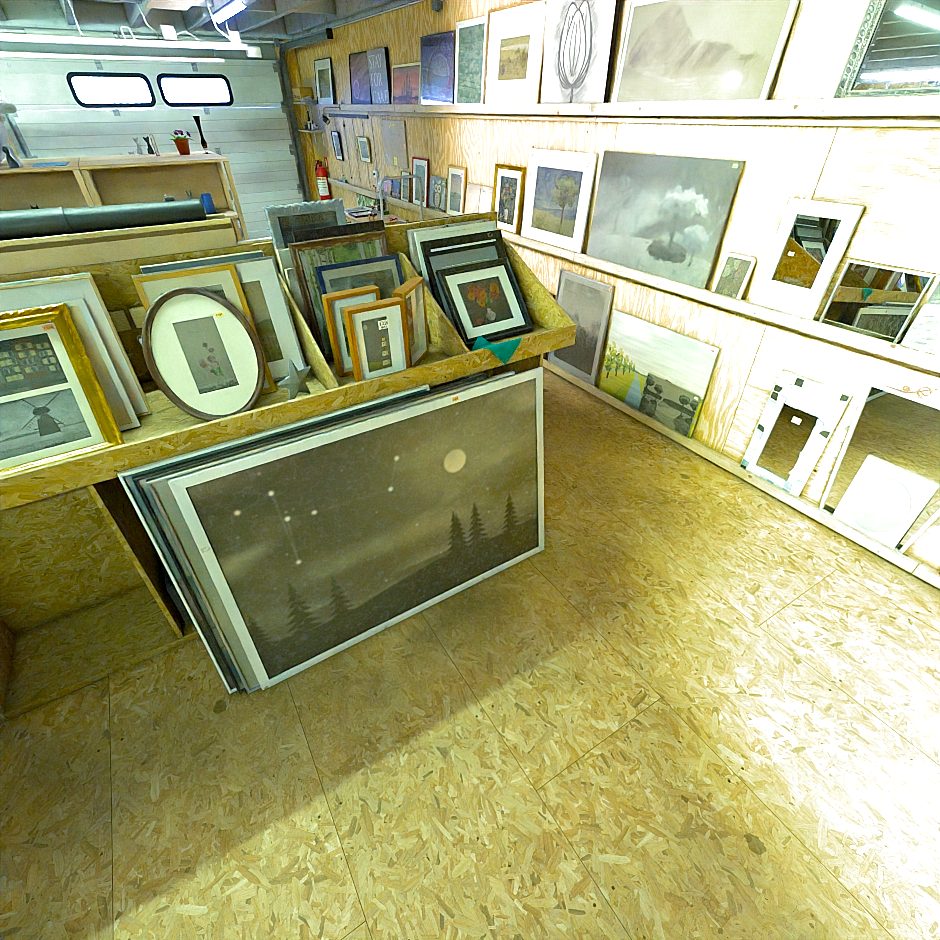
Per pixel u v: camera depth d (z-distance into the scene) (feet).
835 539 8.233
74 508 6.533
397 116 16.323
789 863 4.832
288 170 23.681
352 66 17.741
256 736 5.866
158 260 5.679
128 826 5.187
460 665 6.529
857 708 6.005
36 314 4.723
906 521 7.443
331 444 5.490
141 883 4.815
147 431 5.265
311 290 6.228
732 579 7.596
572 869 4.811
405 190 17.257
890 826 5.065
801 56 6.858
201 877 4.834
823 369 7.839
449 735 5.820
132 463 4.729
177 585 5.373
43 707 6.227
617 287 10.782
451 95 13.395
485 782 5.419
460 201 14.597
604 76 9.272
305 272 6.132
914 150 6.212
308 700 6.197
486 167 13.270
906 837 4.994
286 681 6.406
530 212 12.183
